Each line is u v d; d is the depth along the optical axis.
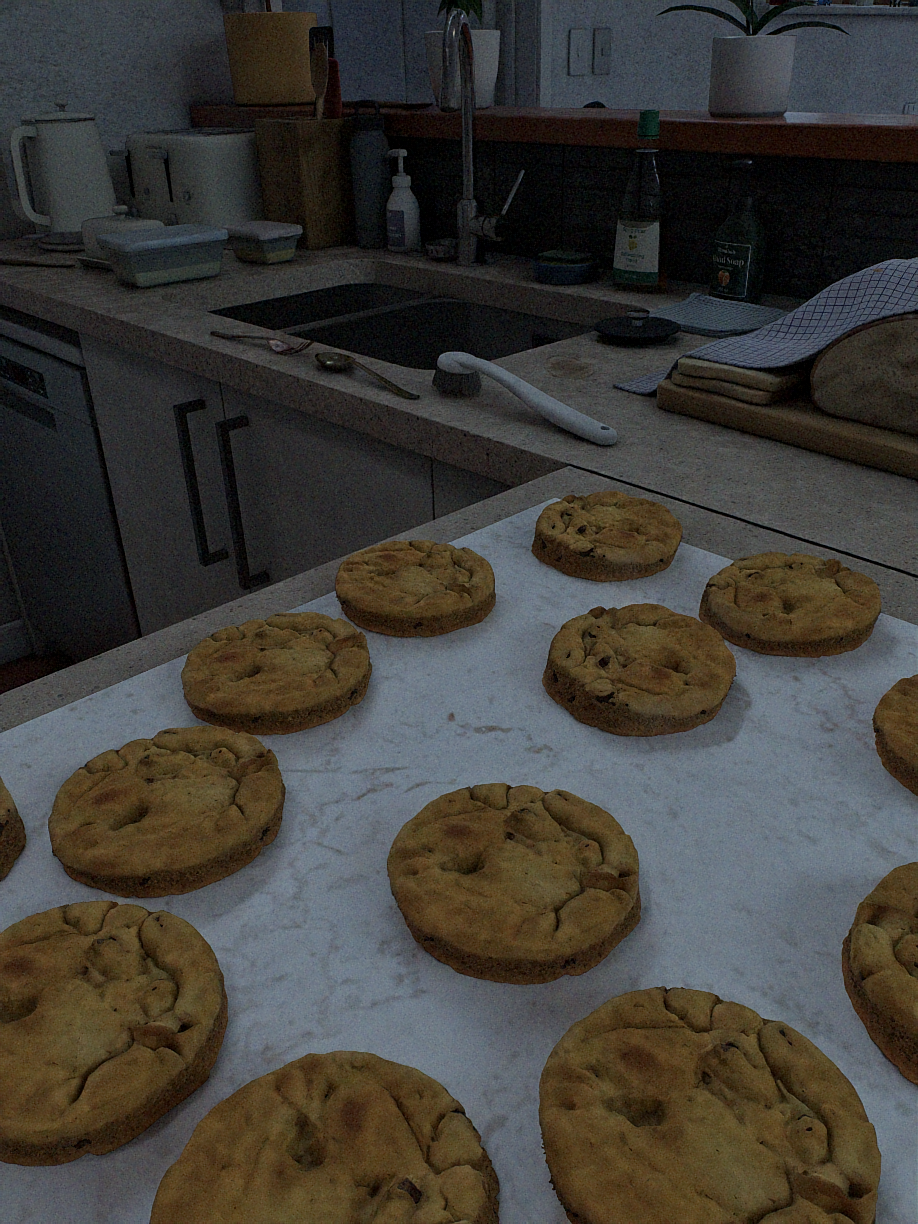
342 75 3.346
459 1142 0.297
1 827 0.431
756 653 0.571
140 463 1.528
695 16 3.204
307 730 0.516
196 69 2.165
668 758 0.488
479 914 0.376
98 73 2.031
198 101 2.191
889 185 1.217
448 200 1.758
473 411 0.974
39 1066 0.326
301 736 0.512
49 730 0.522
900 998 0.337
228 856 0.419
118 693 0.551
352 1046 0.351
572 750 0.496
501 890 0.388
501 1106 0.329
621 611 0.574
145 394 1.431
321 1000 0.368
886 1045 0.342
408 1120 0.308
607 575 0.651
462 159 1.582
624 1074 0.315
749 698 0.532
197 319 1.350
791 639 0.557
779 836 0.438
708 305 1.315
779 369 0.906
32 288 1.566
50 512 1.891
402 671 0.563
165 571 1.606
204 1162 0.294
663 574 0.659
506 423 0.940
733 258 1.306
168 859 0.407
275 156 1.796
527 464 0.883
